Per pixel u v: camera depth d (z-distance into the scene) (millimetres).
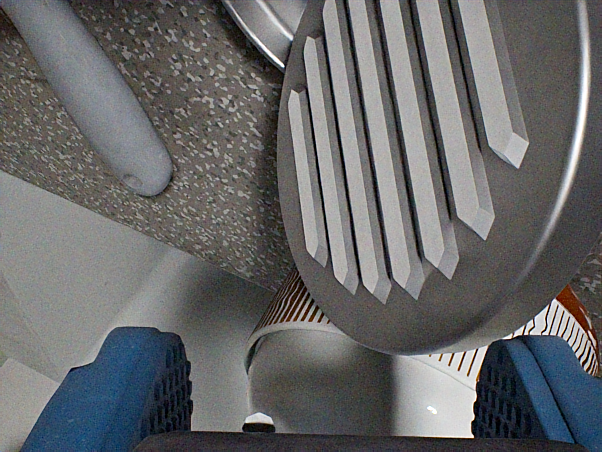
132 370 103
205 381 981
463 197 146
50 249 796
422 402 214
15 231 727
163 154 308
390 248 167
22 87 366
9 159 435
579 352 240
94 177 402
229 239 384
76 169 405
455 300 151
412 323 163
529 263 135
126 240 942
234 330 1021
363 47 179
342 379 222
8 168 446
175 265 1075
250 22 239
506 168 140
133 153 298
